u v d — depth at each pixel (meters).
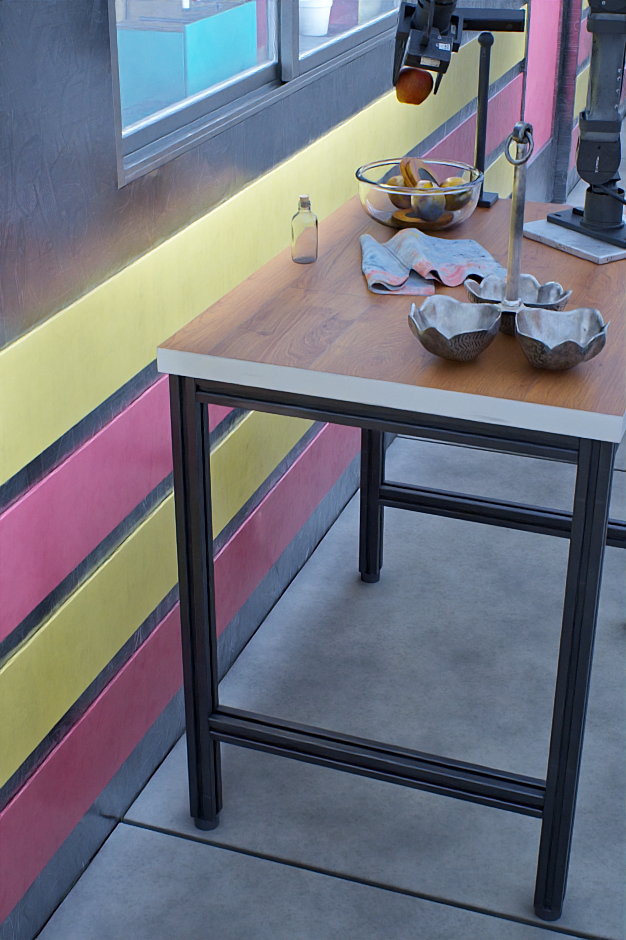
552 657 2.585
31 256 1.670
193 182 2.080
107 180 1.823
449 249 2.165
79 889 2.045
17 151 1.603
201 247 2.131
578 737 1.835
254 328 1.865
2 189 1.586
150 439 2.062
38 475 1.770
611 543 2.588
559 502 3.134
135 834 2.153
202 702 2.048
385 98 2.915
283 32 2.392
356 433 3.094
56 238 1.720
